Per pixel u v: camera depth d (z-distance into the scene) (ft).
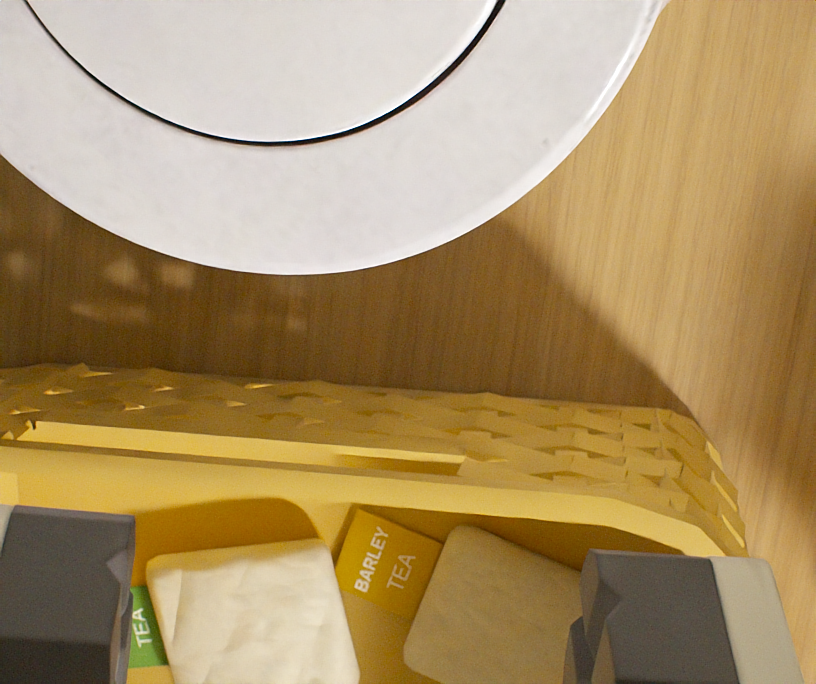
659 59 1.387
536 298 1.470
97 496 1.611
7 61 0.861
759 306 1.430
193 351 1.555
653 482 1.264
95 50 0.844
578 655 0.500
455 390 1.512
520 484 1.179
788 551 1.490
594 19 0.794
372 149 0.835
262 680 1.588
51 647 0.435
